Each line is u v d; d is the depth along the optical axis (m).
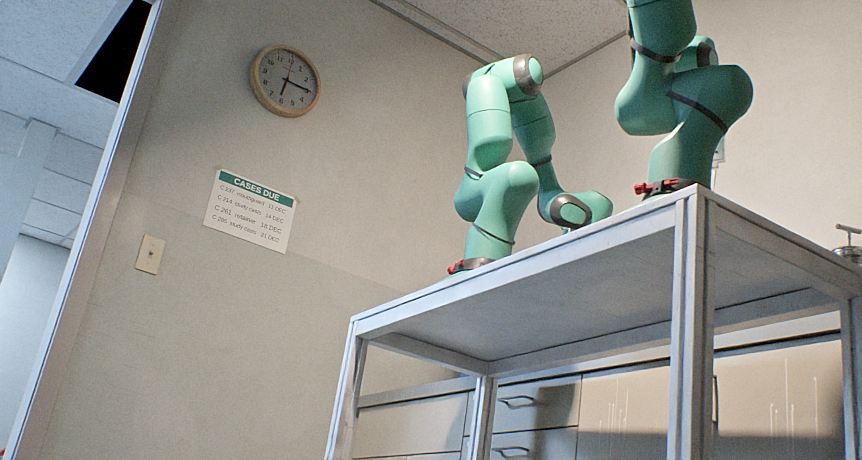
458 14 3.424
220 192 2.833
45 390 2.369
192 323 2.674
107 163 2.638
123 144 2.668
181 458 2.554
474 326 1.934
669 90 1.584
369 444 2.789
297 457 2.770
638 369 1.960
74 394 2.424
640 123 1.629
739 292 1.528
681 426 1.105
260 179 2.936
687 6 1.548
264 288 2.846
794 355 1.650
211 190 2.820
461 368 2.143
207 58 2.929
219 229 2.799
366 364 3.004
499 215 1.999
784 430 1.613
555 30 3.431
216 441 2.628
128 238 2.621
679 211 1.227
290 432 2.777
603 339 1.853
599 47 3.485
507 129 2.096
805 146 2.509
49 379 2.382
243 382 2.725
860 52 2.465
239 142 2.923
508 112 2.118
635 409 1.927
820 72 2.556
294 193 3.001
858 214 2.294
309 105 3.072
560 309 1.746
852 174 2.350
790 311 1.476
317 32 3.228
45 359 2.397
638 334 1.768
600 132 3.308
